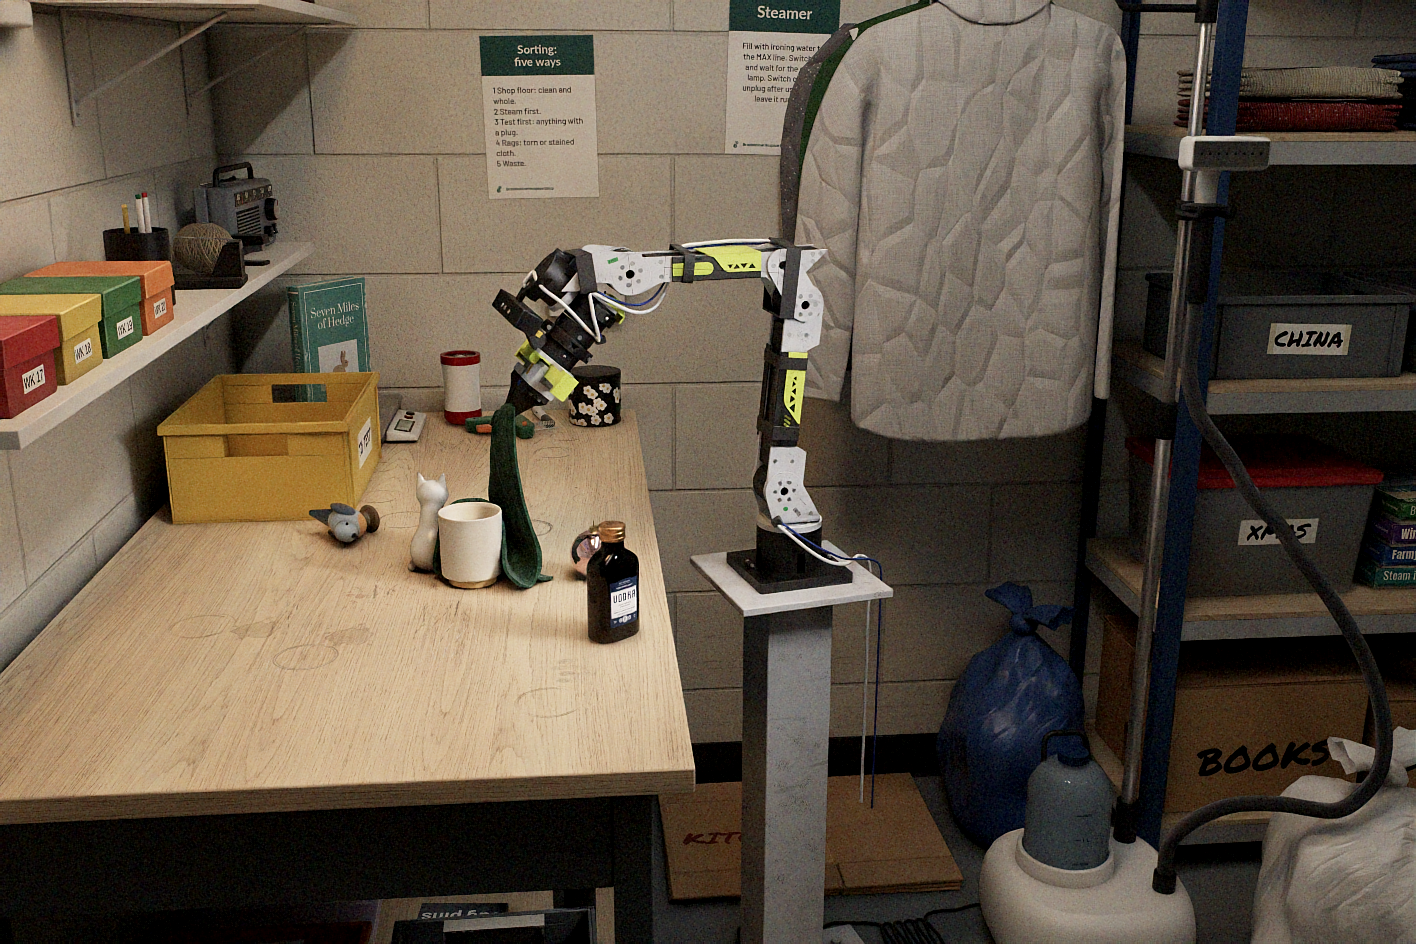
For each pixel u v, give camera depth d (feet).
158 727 4.568
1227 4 7.254
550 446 8.030
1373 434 9.646
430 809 4.396
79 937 5.851
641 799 4.443
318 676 4.960
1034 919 7.388
